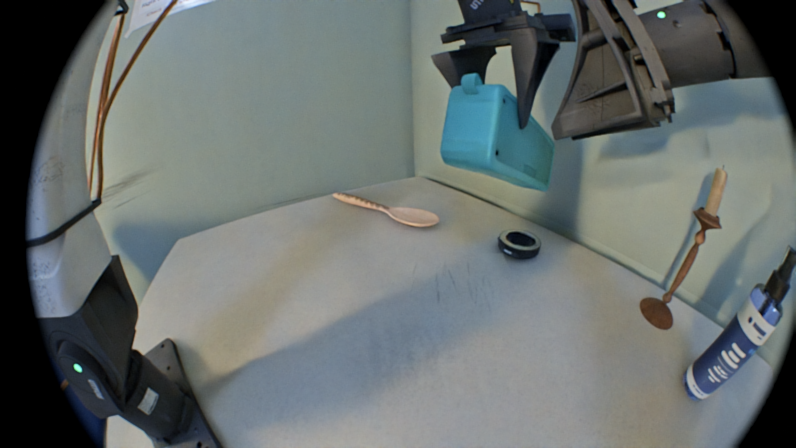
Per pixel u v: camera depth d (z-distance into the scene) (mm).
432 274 277
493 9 121
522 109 155
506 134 157
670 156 176
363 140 621
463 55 169
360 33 464
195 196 413
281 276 271
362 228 389
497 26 120
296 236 368
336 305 231
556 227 386
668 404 77
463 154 160
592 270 261
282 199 562
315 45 425
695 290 165
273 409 120
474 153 154
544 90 313
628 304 195
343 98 536
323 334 195
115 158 217
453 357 175
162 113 275
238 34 302
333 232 378
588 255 293
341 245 340
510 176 178
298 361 165
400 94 614
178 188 376
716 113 89
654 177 207
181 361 130
